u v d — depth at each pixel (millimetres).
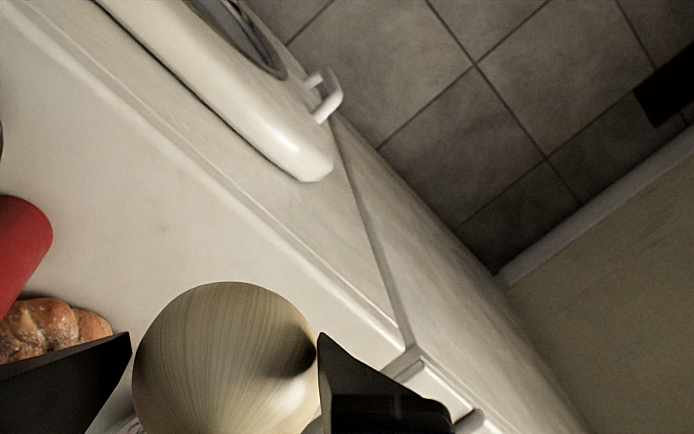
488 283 1360
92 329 417
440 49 1290
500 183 1475
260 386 191
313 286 448
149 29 468
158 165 385
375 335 480
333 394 136
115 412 483
